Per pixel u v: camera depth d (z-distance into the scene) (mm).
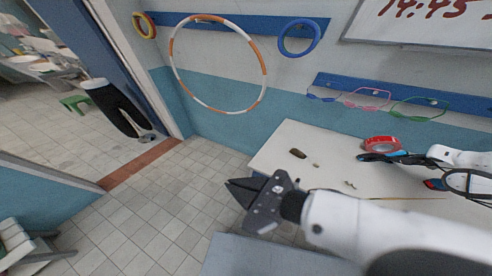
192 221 1188
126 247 1052
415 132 708
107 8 776
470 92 524
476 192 361
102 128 2068
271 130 1196
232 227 1160
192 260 1004
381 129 773
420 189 620
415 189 619
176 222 1180
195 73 1100
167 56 1100
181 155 1716
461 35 435
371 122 769
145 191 1374
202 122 1647
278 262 501
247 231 205
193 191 1382
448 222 140
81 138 1905
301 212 195
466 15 407
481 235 124
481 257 110
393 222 147
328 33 580
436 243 123
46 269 957
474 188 363
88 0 793
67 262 985
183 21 728
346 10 512
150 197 1331
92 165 1587
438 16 428
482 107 524
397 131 743
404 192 608
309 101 842
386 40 512
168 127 1759
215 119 1469
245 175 1524
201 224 1172
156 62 1114
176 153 1738
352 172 679
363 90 655
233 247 530
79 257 1006
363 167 702
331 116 850
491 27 403
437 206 566
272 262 500
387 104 673
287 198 216
